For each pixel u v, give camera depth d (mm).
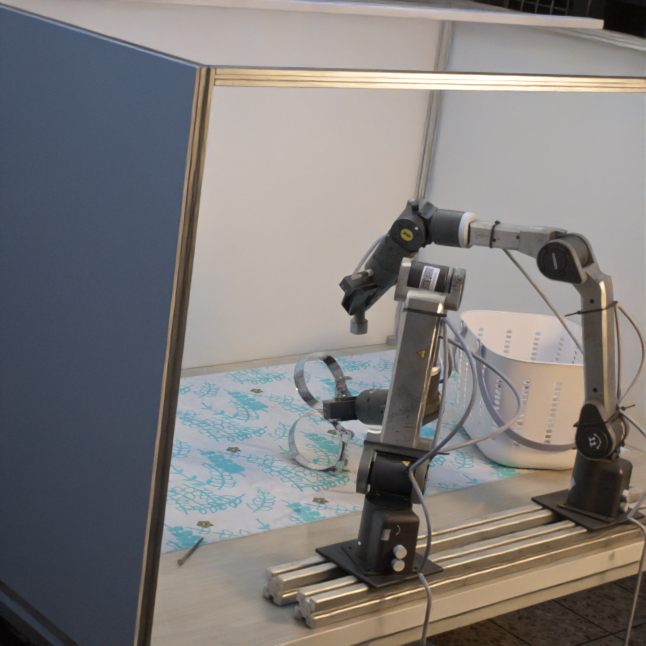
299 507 2431
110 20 2661
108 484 1845
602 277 2385
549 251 2372
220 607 2076
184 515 2344
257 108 2926
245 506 2407
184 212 1693
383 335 3334
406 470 2106
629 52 2842
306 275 3136
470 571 2248
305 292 3148
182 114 1670
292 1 2393
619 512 2445
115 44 1755
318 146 3053
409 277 2203
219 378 2974
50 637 1992
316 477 2559
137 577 1815
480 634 3927
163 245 1718
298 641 2023
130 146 1750
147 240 1740
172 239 1704
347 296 2625
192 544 2250
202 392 2884
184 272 1723
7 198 1966
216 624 2029
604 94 2893
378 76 1817
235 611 2071
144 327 1760
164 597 2082
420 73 1860
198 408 2799
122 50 1745
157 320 1739
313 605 2045
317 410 2874
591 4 3729
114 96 1765
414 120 3202
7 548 2044
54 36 1850
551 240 2376
